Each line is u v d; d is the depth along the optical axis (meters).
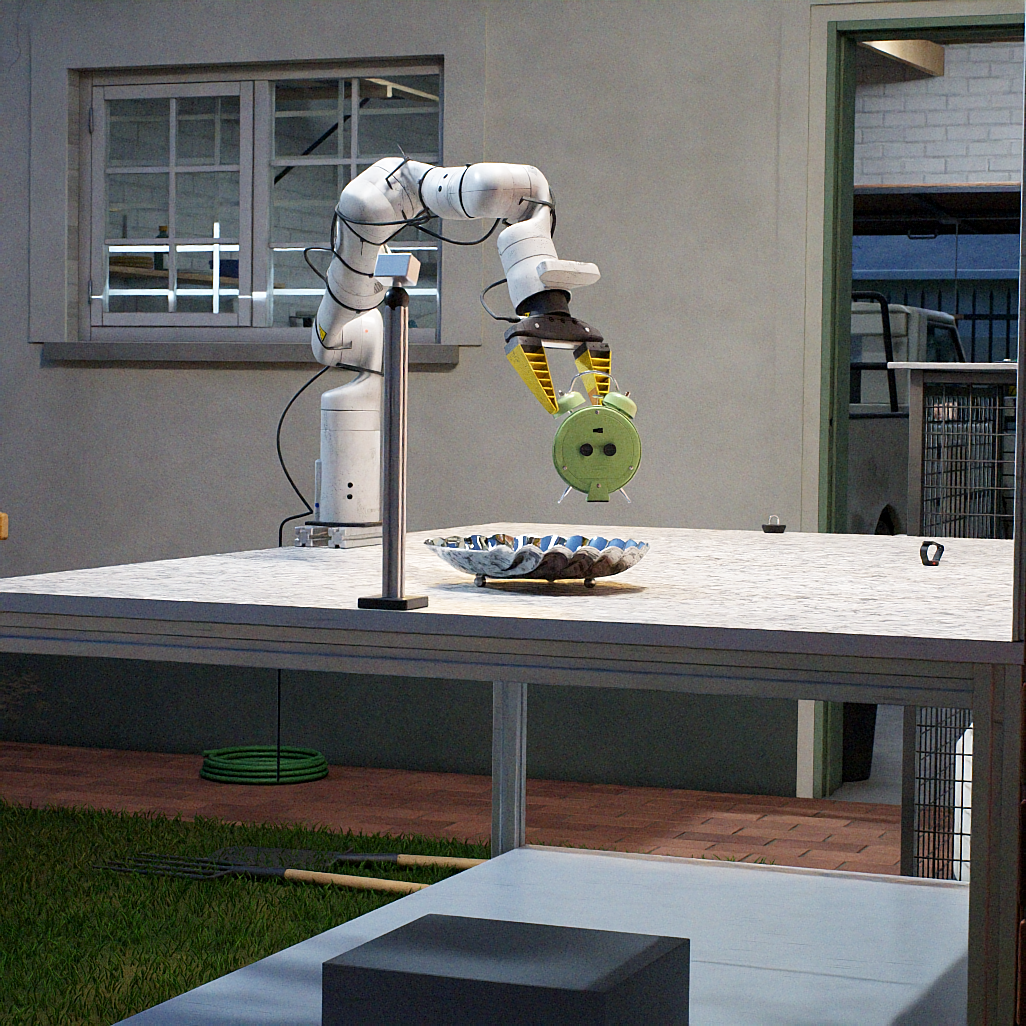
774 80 6.666
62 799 6.516
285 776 6.819
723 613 2.763
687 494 6.794
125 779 6.869
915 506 4.725
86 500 7.448
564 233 6.889
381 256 2.762
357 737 7.157
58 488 7.480
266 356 7.172
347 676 7.161
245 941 4.873
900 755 7.530
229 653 2.824
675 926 3.938
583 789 6.800
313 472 7.183
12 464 7.532
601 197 6.848
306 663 2.789
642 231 6.810
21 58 7.469
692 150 6.752
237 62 7.223
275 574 3.255
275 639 2.802
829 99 6.615
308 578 3.194
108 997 4.332
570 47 6.863
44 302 7.459
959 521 5.153
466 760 7.042
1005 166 13.635
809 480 6.673
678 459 6.799
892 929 3.938
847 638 2.550
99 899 5.150
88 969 4.621
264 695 7.256
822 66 6.619
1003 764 2.507
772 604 2.892
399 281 2.757
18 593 2.913
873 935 3.892
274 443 7.223
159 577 3.176
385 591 2.772
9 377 7.525
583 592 3.029
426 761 7.085
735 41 6.699
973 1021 2.528
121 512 7.408
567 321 3.174
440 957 3.105
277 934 4.940
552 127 6.890
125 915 4.974
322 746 7.197
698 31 6.734
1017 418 2.479
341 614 2.760
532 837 6.056
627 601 2.906
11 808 6.325
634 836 6.088
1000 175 13.646
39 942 4.805
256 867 5.463
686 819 6.343
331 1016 3.067
